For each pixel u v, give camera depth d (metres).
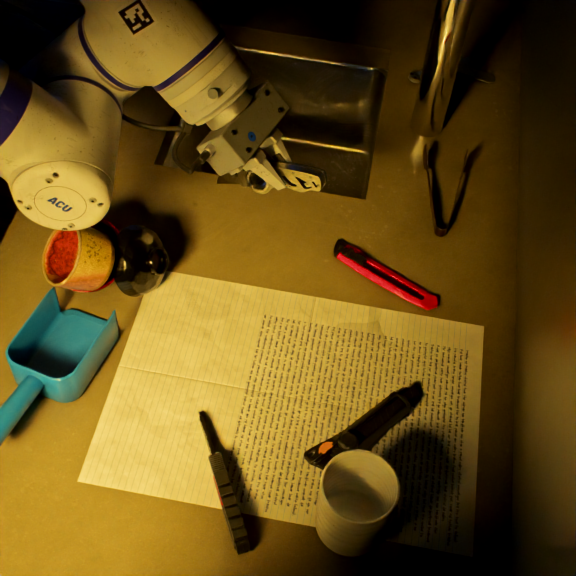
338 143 1.569
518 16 1.471
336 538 0.843
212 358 1.016
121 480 0.916
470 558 0.886
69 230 0.910
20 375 0.948
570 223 0.886
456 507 0.919
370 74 1.437
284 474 0.931
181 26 0.900
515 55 1.405
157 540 0.879
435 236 1.154
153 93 1.297
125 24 0.894
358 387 1.003
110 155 0.896
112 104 0.933
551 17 1.195
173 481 0.919
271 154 1.025
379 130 1.276
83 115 0.888
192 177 1.195
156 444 0.944
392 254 1.130
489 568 0.881
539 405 0.881
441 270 1.118
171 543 0.878
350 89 1.468
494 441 0.970
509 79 1.366
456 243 1.148
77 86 0.910
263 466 0.935
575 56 1.000
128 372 0.998
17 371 0.943
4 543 0.868
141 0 0.881
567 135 0.970
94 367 0.978
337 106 1.502
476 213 1.184
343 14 1.446
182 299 1.066
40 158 0.839
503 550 0.893
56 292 1.062
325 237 1.142
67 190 0.859
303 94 1.495
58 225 0.900
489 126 1.295
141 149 1.223
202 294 1.073
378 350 1.036
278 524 0.897
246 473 0.929
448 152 1.255
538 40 1.267
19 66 2.725
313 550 0.882
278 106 1.004
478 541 0.898
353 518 0.892
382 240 1.144
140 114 1.267
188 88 0.925
